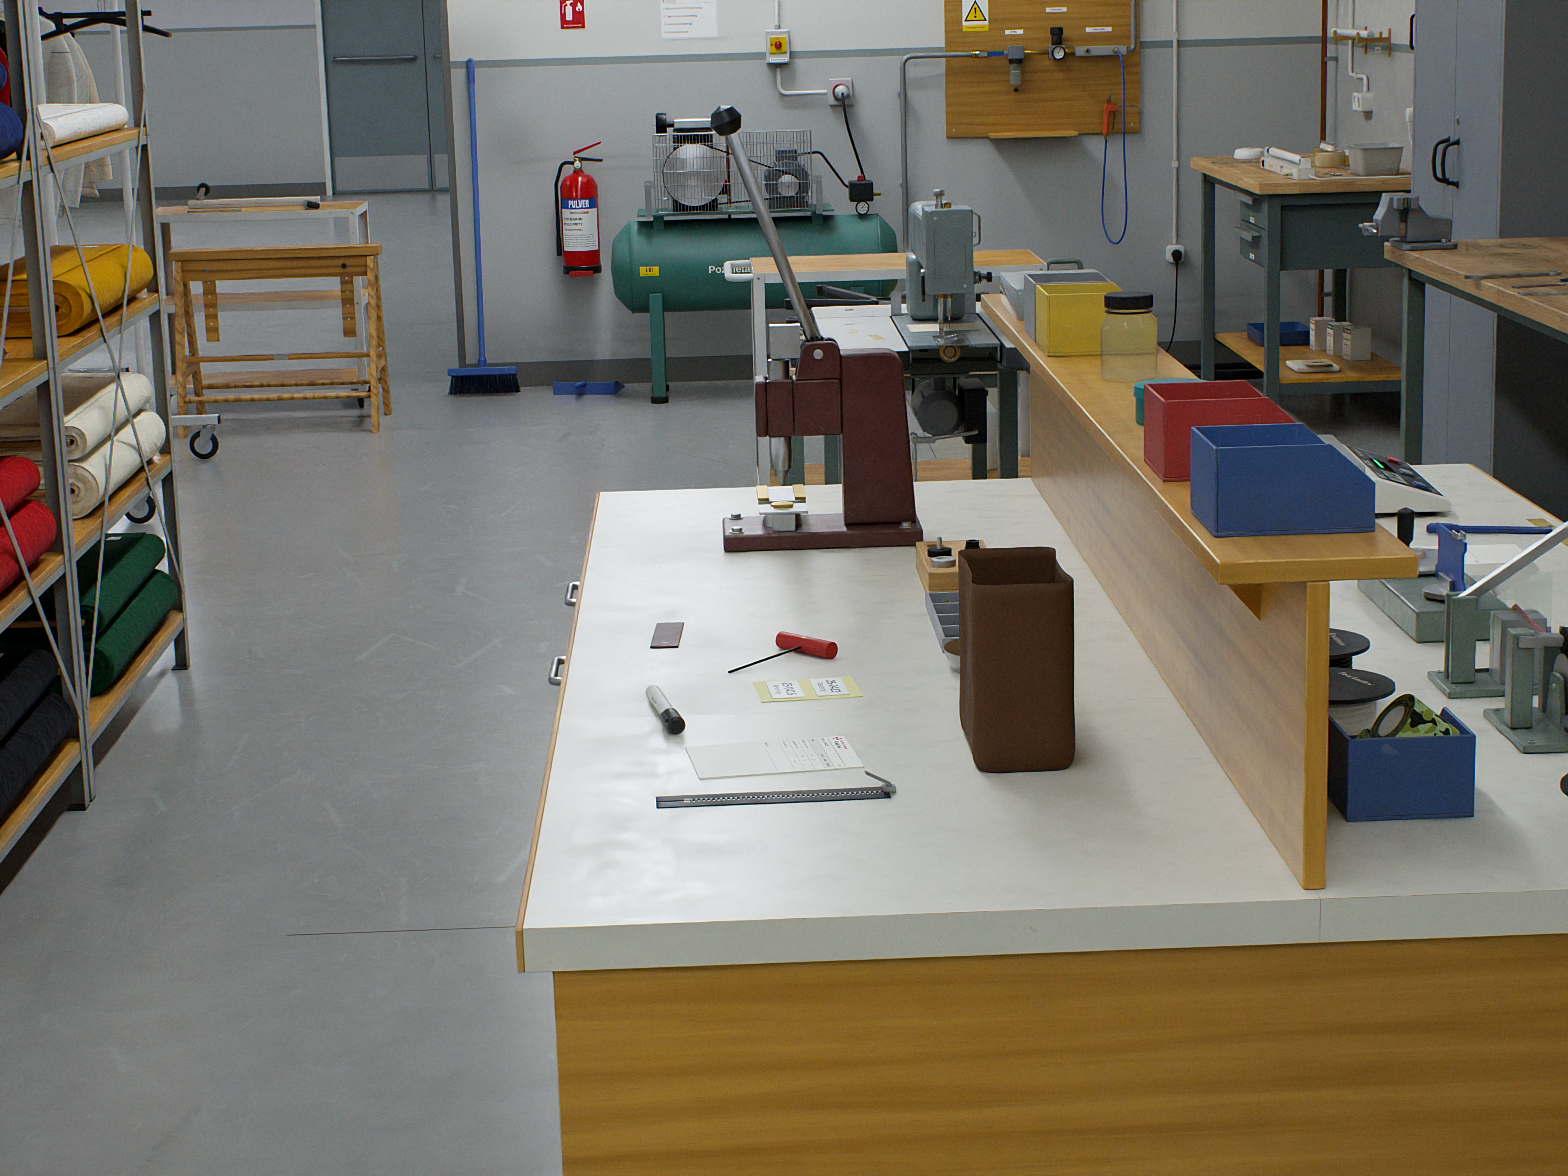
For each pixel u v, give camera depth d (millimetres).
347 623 7141
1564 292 5733
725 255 10531
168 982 4605
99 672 5897
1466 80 7224
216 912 4946
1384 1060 2154
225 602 7423
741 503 3747
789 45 10868
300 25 21176
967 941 2114
